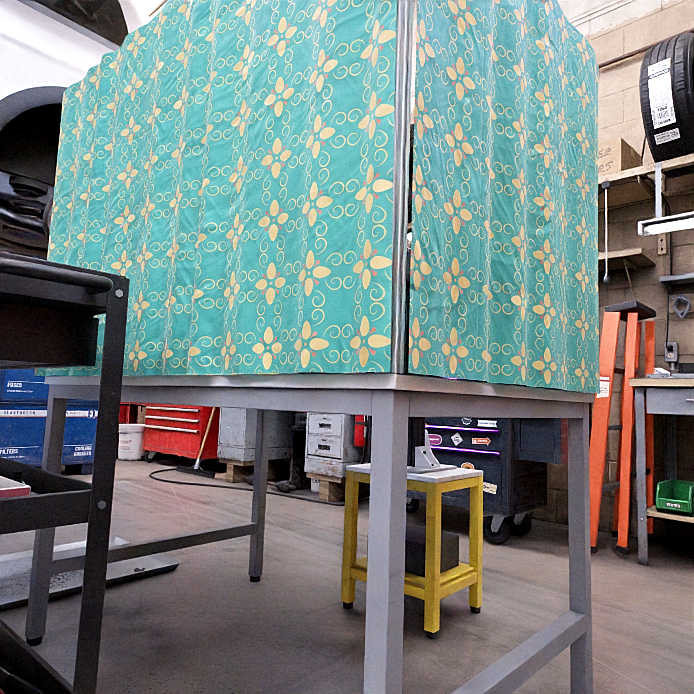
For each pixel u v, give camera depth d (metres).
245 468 4.567
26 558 2.297
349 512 1.886
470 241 0.891
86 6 2.701
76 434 4.633
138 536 2.709
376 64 0.806
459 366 0.860
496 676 0.986
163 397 1.184
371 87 0.814
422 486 1.713
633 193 3.074
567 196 1.249
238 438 4.436
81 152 1.522
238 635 1.625
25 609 1.774
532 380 1.071
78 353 1.002
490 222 0.983
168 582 2.061
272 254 0.941
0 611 1.748
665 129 2.635
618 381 3.216
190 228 1.134
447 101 0.869
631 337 2.734
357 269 0.804
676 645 1.683
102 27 2.927
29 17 2.050
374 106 0.800
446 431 2.987
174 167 1.208
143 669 1.411
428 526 1.684
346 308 0.815
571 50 1.294
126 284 0.970
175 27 1.245
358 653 1.536
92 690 0.905
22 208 2.261
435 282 0.811
